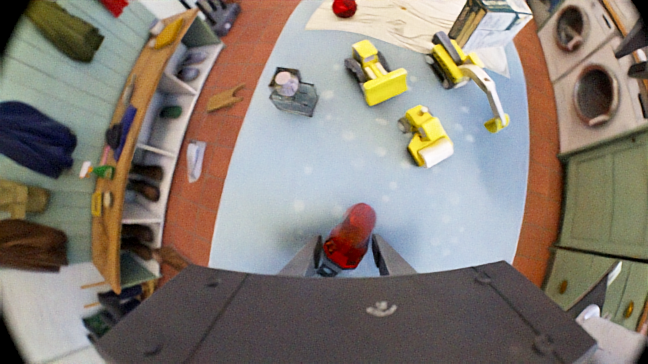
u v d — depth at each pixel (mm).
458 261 204
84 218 768
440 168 216
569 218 764
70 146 549
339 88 240
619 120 353
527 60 1016
